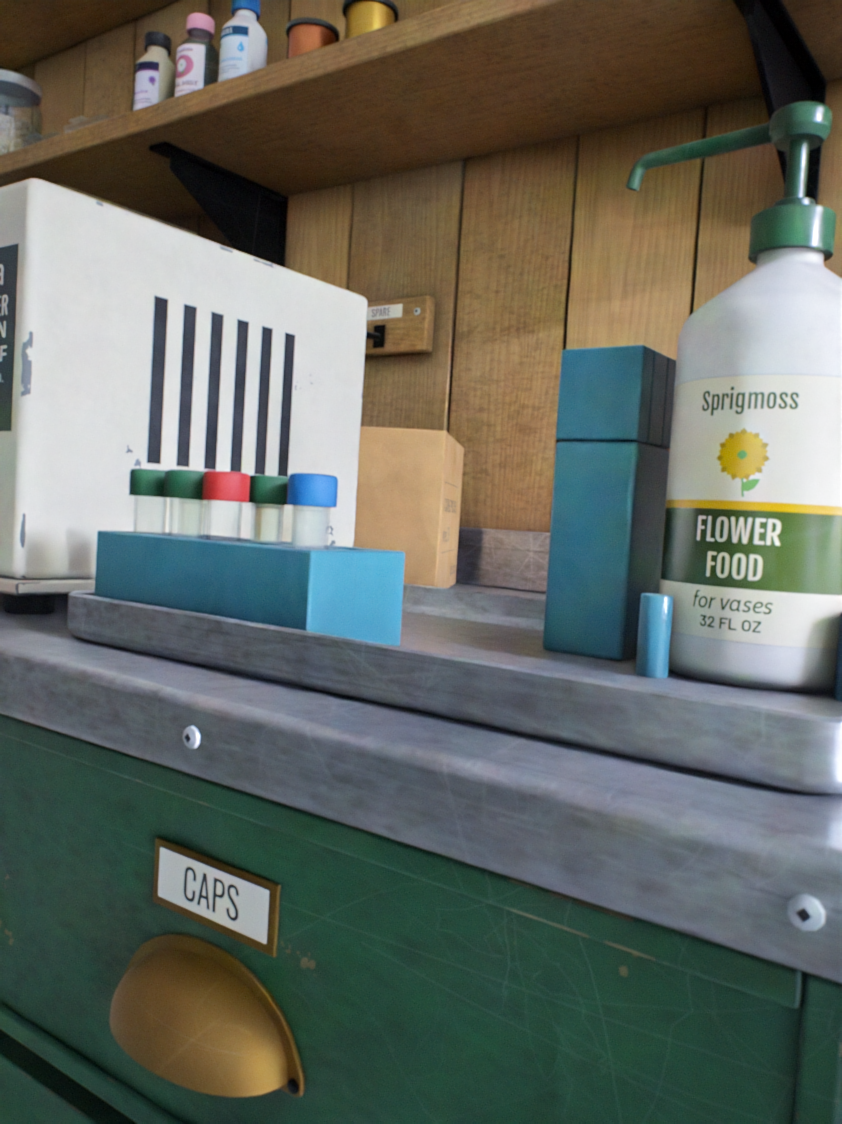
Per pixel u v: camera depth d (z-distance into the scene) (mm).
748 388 379
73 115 1416
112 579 426
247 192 1103
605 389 443
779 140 410
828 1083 222
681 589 403
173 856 367
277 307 632
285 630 350
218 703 319
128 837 387
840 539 376
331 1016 321
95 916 401
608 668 419
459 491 926
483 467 984
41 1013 426
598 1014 262
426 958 297
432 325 1012
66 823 413
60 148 1052
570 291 922
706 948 240
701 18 693
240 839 347
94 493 528
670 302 862
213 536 448
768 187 807
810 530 374
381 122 911
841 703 365
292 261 1144
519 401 958
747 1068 237
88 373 519
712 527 389
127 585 420
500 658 430
